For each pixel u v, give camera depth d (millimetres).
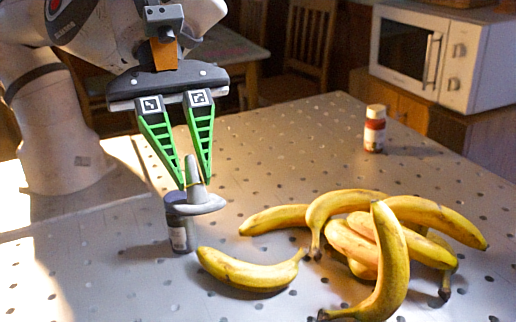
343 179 845
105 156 936
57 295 613
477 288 587
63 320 574
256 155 949
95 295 609
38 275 651
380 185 820
